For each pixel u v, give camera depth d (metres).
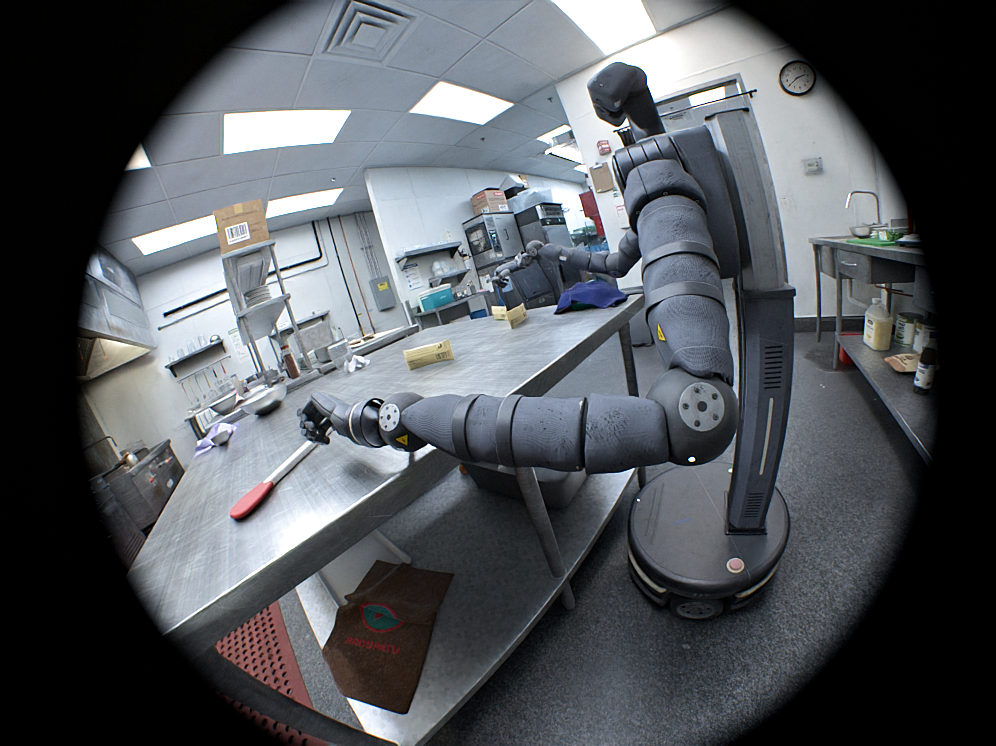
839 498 0.701
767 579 0.519
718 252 0.407
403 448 0.335
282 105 1.470
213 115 1.148
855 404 1.039
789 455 1.030
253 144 1.707
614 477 1.088
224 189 2.051
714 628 0.575
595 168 2.713
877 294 1.415
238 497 0.378
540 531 0.683
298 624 0.877
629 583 0.854
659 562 0.664
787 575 0.595
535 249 1.068
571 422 0.257
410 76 1.806
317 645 0.781
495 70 2.035
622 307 0.891
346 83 1.585
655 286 0.272
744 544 0.588
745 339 0.507
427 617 0.676
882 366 0.858
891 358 0.811
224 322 3.353
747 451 0.562
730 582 0.516
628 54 1.837
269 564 0.223
